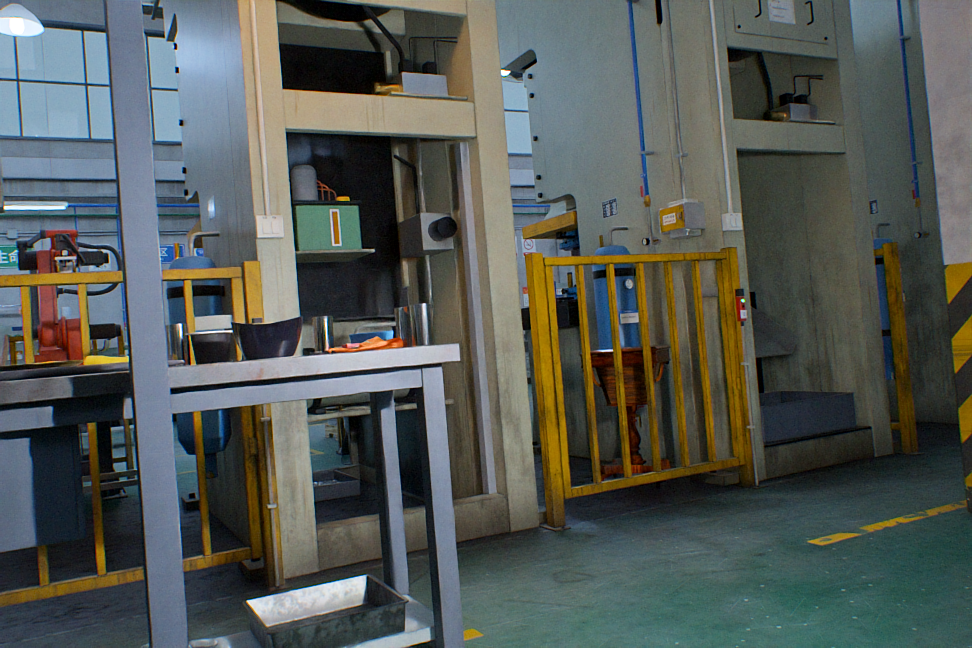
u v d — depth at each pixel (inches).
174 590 55.88
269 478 118.84
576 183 213.76
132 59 56.75
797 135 179.96
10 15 370.82
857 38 244.16
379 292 173.83
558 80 218.30
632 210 193.70
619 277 188.82
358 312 171.46
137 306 55.92
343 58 173.42
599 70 201.86
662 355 173.73
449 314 158.51
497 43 146.48
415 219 154.51
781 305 206.09
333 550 127.91
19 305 441.14
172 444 56.39
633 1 187.00
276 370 64.20
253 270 120.52
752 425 161.55
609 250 189.91
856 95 188.91
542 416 142.15
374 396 82.68
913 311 233.51
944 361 226.19
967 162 124.39
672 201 180.96
